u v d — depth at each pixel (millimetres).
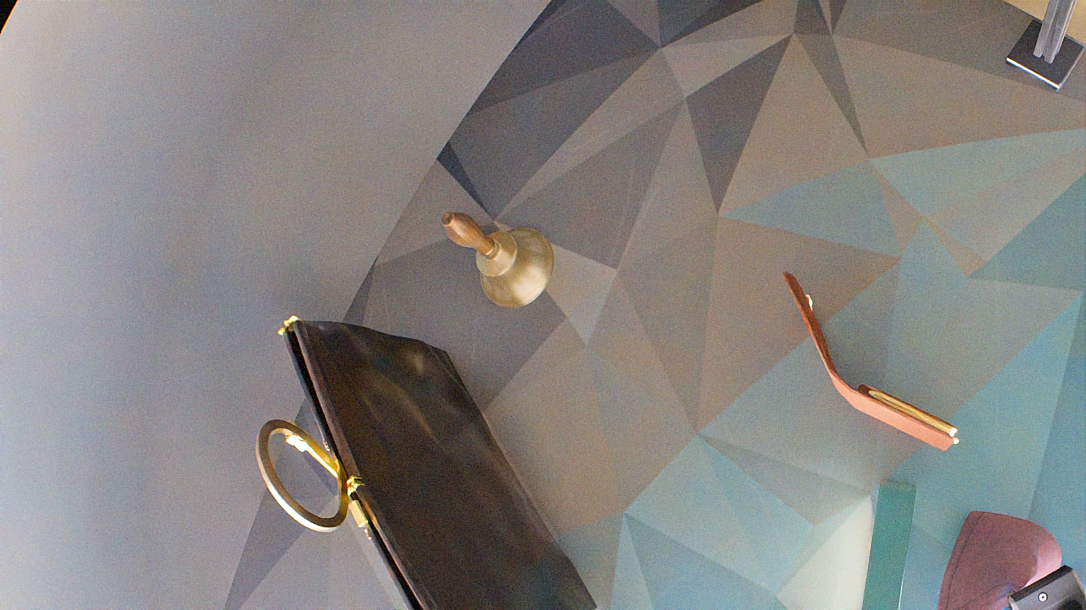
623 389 790
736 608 783
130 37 318
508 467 771
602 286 793
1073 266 793
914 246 794
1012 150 797
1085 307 792
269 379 714
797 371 790
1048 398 789
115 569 559
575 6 805
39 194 299
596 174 798
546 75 802
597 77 801
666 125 799
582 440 788
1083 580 783
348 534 786
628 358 791
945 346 791
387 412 620
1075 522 785
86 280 400
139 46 334
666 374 790
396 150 727
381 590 784
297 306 706
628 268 794
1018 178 796
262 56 477
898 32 802
